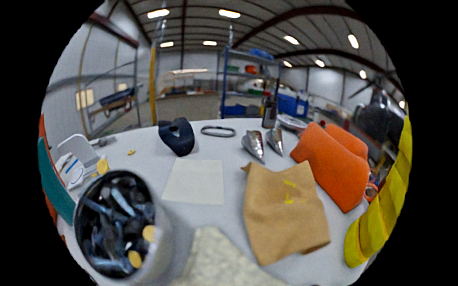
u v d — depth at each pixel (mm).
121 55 2693
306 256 68
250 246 103
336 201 131
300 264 60
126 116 4181
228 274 63
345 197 112
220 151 292
